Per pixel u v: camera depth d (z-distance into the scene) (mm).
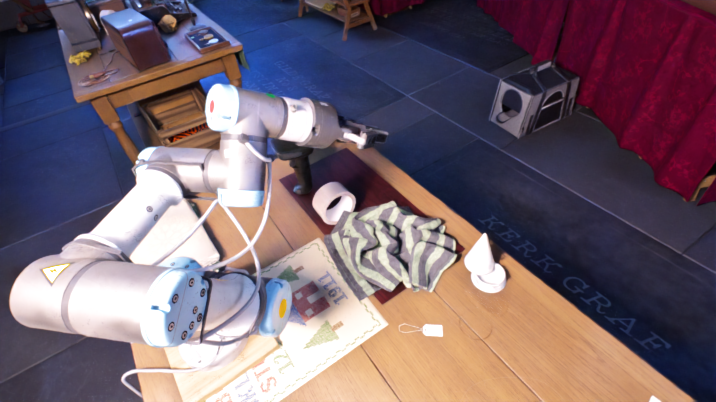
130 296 354
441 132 2481
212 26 2024
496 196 2022
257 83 3231
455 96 2781
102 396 1468
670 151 1833
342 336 743
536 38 2888
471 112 2612
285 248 916
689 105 1714
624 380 643
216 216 1018
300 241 927
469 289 790
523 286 784
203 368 658
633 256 1684
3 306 1817
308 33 3934
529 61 3050
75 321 364
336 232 894
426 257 813
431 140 2429
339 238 892
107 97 1749
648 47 1876
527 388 647
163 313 348
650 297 1542
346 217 936
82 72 1800
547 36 2680
